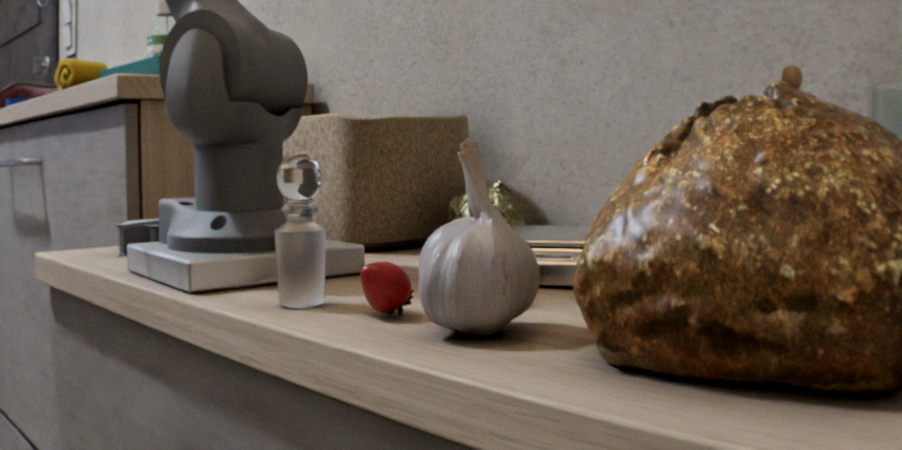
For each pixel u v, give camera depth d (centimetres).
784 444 21.0
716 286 25.8
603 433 24.5
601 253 29.0
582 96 70.8
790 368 24.8
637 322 27.9
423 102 86.2
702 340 26.6
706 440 21.9
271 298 46.5
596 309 29.2
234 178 53.5
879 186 24.4
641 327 27.9
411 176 69.9
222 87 50.3
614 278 28.4
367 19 92.8
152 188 85.1
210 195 53.8
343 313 41.8
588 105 70.4
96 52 160.3
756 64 58.6
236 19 53.2
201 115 50.4
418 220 70.9
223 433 45.6
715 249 25.9
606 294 28.7
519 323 38.6
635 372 29.2
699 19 62.0
